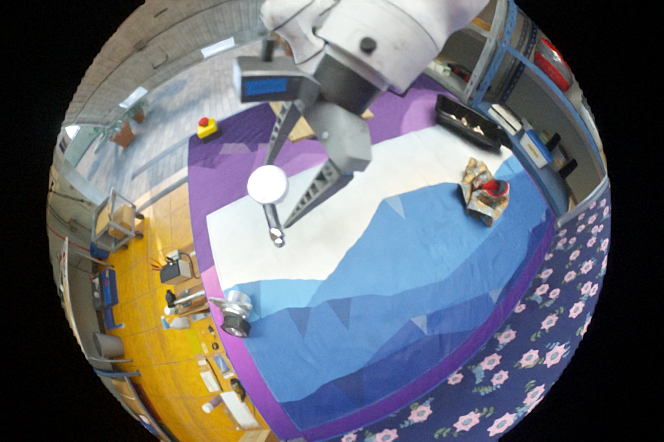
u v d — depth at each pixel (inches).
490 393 5.56
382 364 11.85
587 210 8.52
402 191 18.30
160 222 55.72
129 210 47.74
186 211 57.44
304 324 13.44
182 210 57.65
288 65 4.04
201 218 17.39
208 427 25.38
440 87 28.66
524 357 5.92
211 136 21.60
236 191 18.63
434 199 17.69
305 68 17.04
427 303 13.79
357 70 4.27
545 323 6.61
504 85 25.90
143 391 24.76
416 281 14.65
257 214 17.45
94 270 42.37
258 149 21.03
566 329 3.62
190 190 18.92
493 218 14.30
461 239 16.04
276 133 8.58
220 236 16.54
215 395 32.47
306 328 13.30
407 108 24.49
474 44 25.72
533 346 5.98
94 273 41.68
